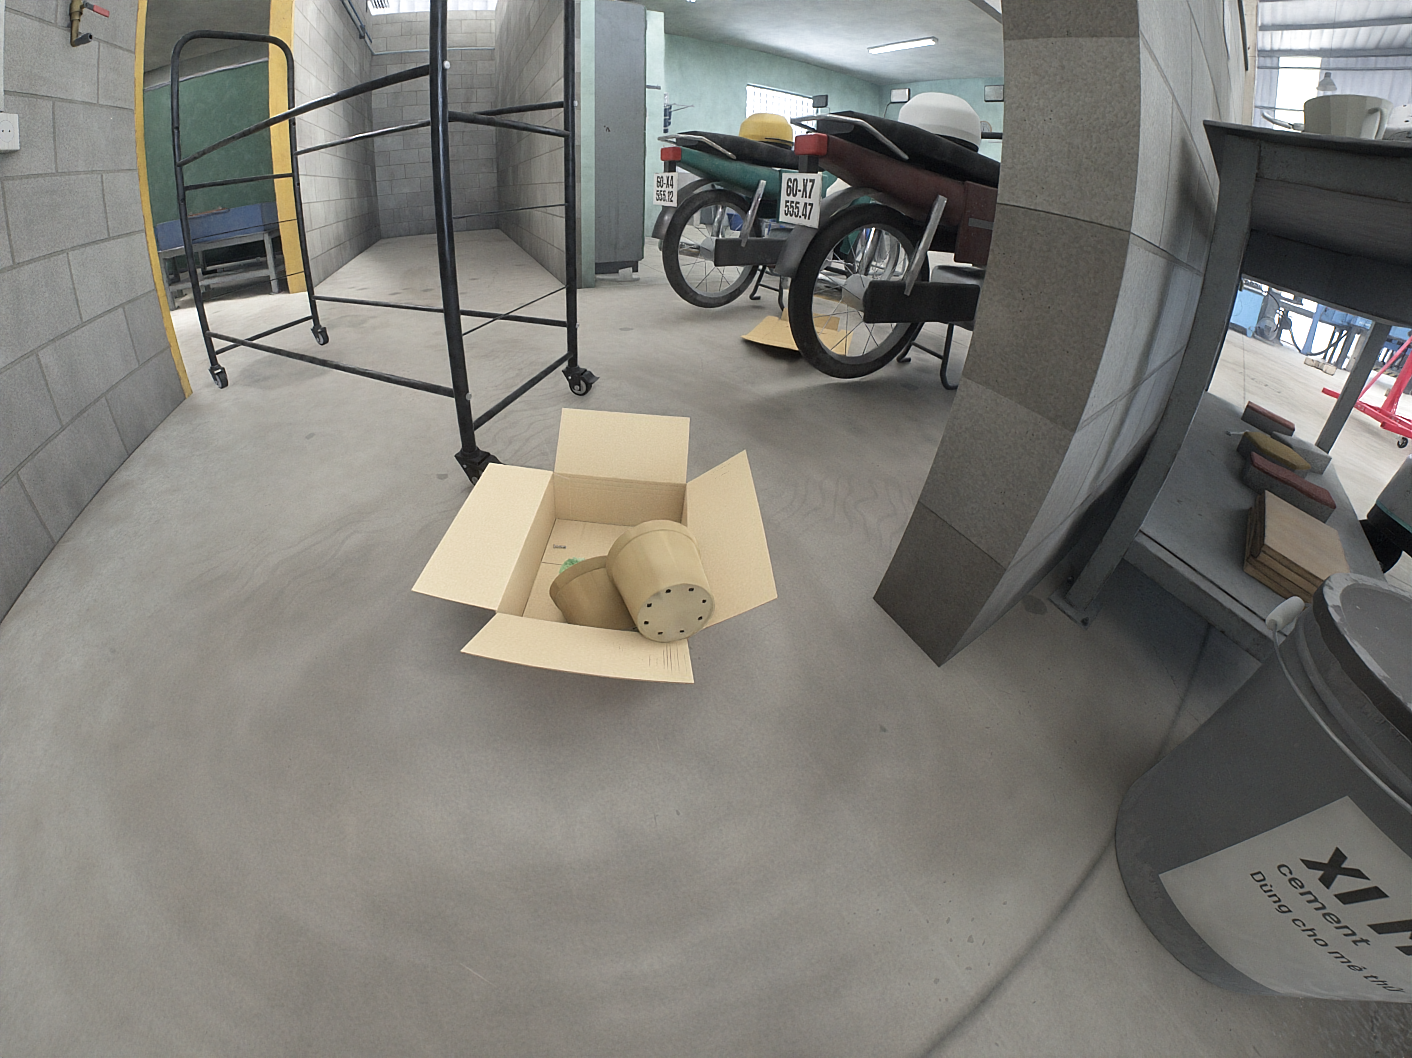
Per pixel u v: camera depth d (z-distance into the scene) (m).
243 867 0.222
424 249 4.455
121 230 0.903
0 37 0.298
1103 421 0.371
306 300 2.541
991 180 1.070
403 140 5.428
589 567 0.576
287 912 0.195
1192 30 0.213
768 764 0.402
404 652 0.549
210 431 1.072
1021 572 0.449
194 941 0.126
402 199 5.727
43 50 0.433
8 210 0.456
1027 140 0.326
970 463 0.457
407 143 5.460
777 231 2.210
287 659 0.503
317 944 0.173
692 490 0.728
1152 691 0.289
